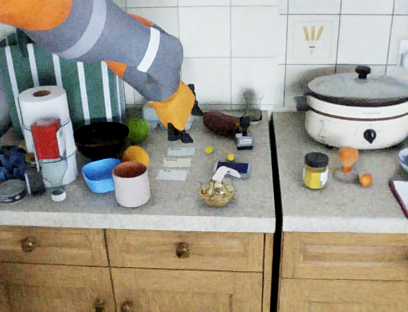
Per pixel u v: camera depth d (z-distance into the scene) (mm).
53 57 1394
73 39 840
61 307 1364
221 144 1442
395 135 1347
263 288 1268
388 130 1331
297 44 1534
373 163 1318
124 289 1311
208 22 1527
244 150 1405
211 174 1297
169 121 1193
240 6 1497
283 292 1245
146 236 1235
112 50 907
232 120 1455
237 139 1388
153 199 1204
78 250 1270
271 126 1676
